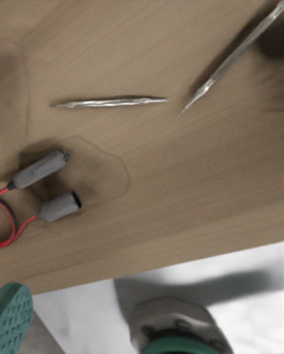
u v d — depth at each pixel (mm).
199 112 191
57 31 212
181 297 434
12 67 236
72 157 242
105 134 223
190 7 174
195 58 182
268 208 194
